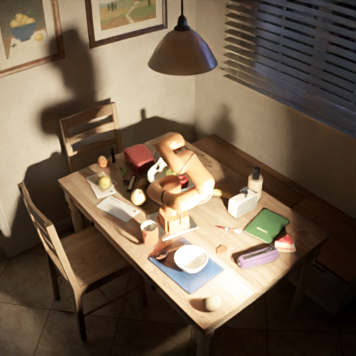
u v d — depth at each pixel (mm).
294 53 2387
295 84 2445
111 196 2351
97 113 2818
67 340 2465
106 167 2577
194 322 1712
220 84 3149
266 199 2312
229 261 1962
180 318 2595
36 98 2580
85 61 2675
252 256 1911
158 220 2171
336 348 2371
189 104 3464
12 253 3001
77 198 2346
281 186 2886
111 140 2957
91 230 2581
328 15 2098
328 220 2602
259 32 2525
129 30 2758
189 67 1678
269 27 2439
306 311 2601
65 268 2081
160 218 2138
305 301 2607
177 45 1673
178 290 1833
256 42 2552
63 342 2453
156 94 3192
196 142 3347
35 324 2552
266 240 2047
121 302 2698
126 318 2599
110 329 2533
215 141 3351
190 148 2728
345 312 2575
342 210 2668
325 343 2404
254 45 2638
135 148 2602
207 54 1717
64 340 2464
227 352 2392
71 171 2874
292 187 2875
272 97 2647
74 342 2454
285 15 2289
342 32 2055
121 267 2342
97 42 2643
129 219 2199
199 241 2070
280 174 2996
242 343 2437
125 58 2859
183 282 1861
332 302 2412
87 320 2585
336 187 2638
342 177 2568
